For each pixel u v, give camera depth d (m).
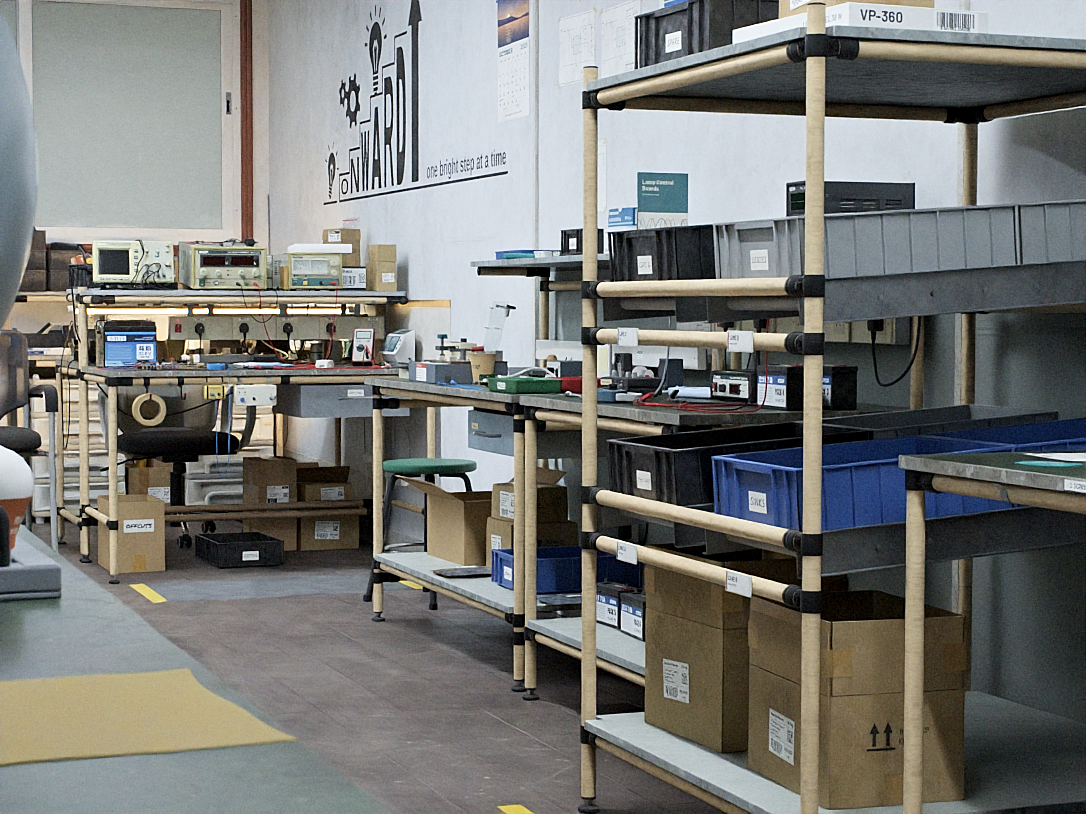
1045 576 4.107
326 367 7.558
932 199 4.472
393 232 8.153
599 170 6.191
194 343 8.786
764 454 3.496
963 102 4.086
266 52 10.006
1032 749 3.699
